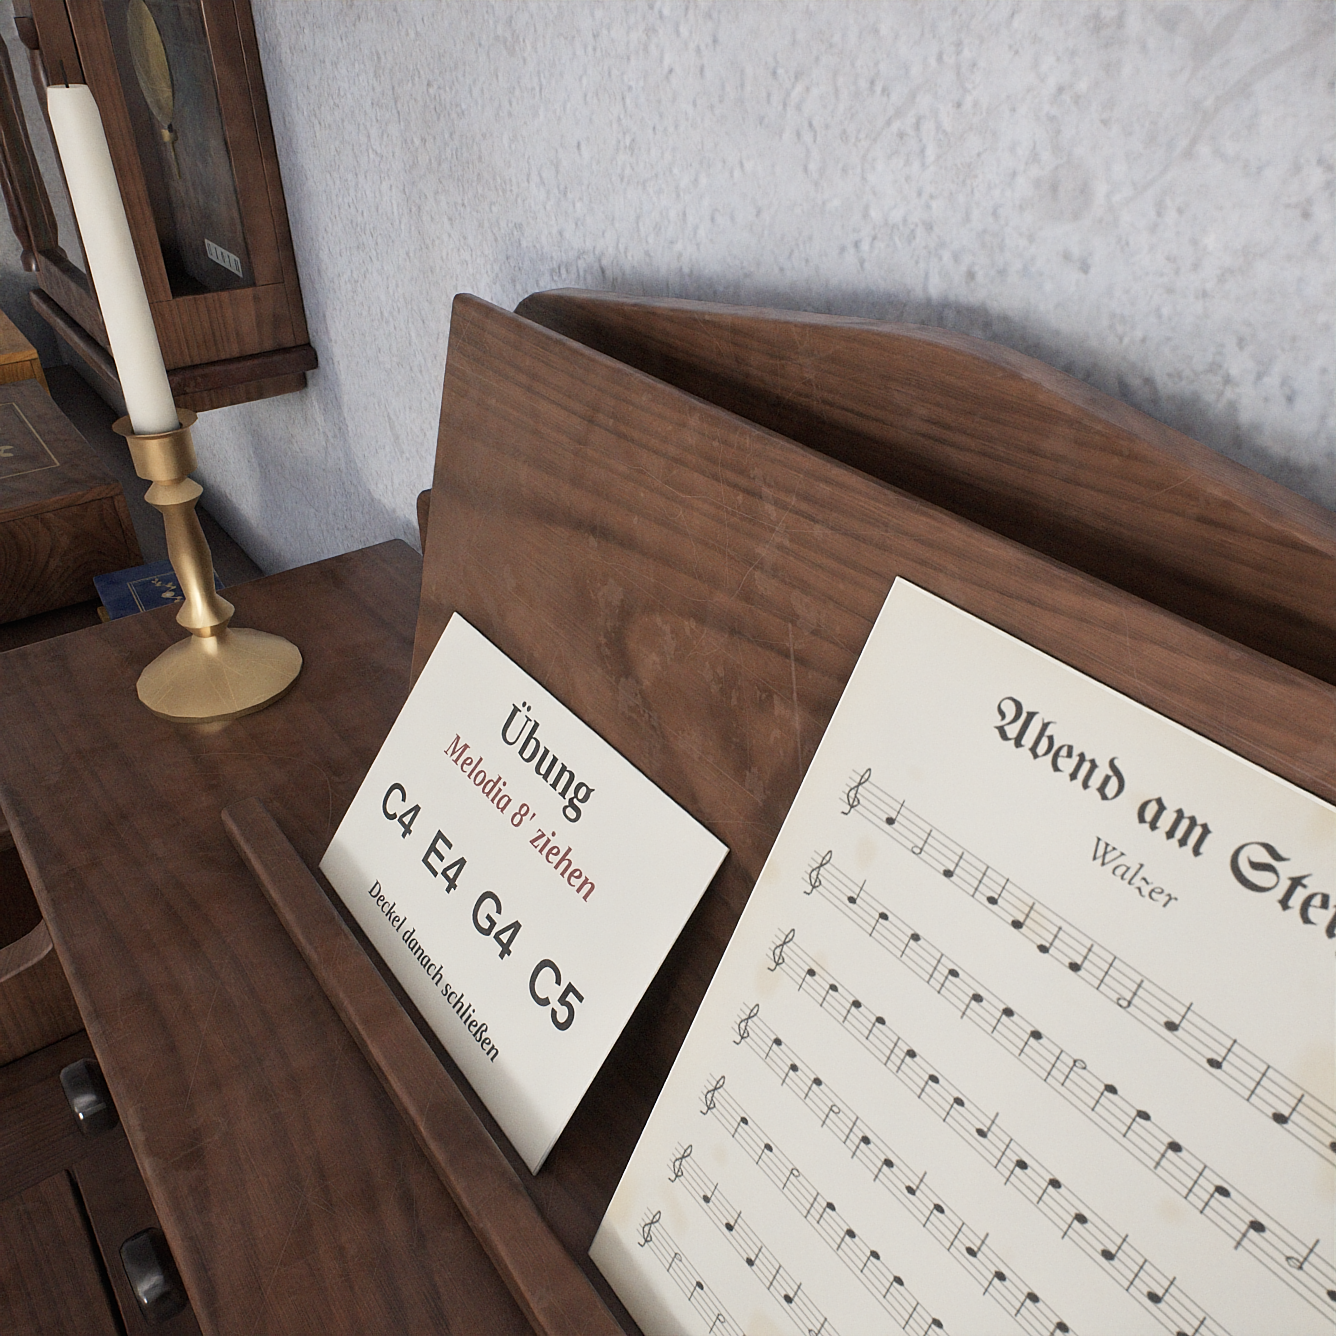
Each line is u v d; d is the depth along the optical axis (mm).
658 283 508
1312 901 234
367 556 807
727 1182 340
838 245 413
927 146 367
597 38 486
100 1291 635
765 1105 332
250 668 654
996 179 351
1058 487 308
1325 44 267
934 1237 289
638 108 479
